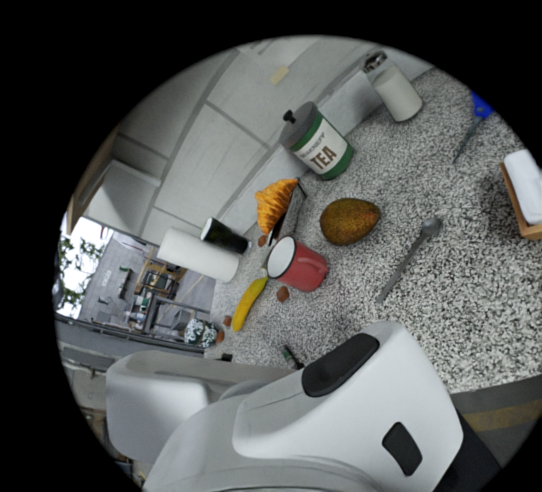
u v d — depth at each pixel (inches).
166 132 19.33
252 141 21.30
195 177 24.18
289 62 15.34
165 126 18.80
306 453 2.20
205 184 25.12
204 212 28.73
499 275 8.57
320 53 14.85
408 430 2.77
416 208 12.51
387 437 2.59
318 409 2.37
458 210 10.65
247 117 19.19
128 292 291.30
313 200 20.86
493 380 7.67
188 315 131.39
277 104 18.41
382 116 17.37
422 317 10.48
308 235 19.62
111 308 268.64
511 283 8.15
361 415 2.52
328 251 16.98
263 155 22.72
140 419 4.09
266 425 2.35
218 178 24.62
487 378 7.84
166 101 16.72
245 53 14.25
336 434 2.36
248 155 22.57
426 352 9.85
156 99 16.27
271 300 20.71
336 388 2.61
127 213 27.32
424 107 14.24
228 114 18.78
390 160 15.17
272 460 2.07
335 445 2.33
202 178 24.39
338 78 16.76
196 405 4.32
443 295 10.07
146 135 19.15
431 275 10.77
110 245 291.81
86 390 113.30
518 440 27.02
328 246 17.16
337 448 2.34
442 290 10.17
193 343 25.25
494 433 30.17
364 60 12.02
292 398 2.77
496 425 30.40
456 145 11.64
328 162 17.98
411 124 14.70
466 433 32.76
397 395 2.76
